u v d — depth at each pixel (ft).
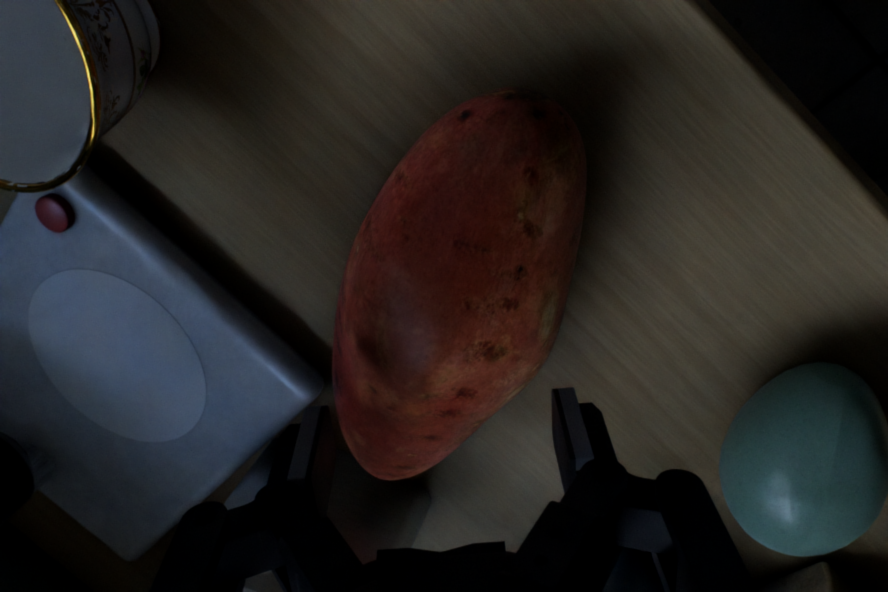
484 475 1.282
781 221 0.941
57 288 1.253
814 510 0.895
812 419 0.894
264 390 1.227
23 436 1.475
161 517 1.469
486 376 0.866
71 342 1.306
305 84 1.040
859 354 0.992
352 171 1.082
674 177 0.954
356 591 0.541
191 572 0.600
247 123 1.095
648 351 1.080
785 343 1.015
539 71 0.940
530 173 0.769
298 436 0.749
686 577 0.576
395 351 0.832
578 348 1.111
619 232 1.009
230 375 1.233
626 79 0.915
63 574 1.817
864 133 3.424
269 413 1.248
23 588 1.746
